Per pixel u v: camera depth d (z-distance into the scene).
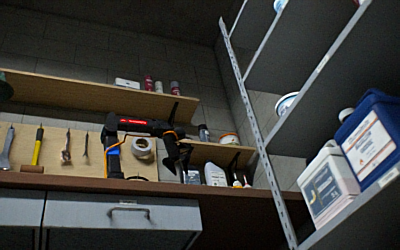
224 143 2.225
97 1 2.718
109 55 2.633
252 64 1.482
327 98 1.149
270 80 1.552
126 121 1.623
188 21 2.952
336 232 0.949
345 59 1.034
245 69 2.515
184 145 1.720
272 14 1.678
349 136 0.980
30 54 2.372
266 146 1.299
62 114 2.125
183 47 3.024
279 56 1.459
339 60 1.034
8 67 2.233
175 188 1.245
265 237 1.627
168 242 1.254
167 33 3.010
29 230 1.062
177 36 3.046
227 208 1.373
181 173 1.973
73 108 2.176
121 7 2.780
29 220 1.035
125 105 2.216
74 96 2.106
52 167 1.847
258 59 1.455
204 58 3.017
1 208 1.032
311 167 1.142
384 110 0.889
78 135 2.035
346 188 0.998
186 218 1.210
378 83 1.129
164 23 2.936
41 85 2.013
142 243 1.231
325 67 1.047
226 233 1.539
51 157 1.884
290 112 1.178
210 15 2.939
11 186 1.083
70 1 2.689
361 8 0.932
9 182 1.068
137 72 2.608
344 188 1.000
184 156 1.640
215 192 1.291
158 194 1.230
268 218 1.486
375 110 0.902
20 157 1.825
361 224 0.931
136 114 2.288
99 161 1.965
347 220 0.900
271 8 1.654
